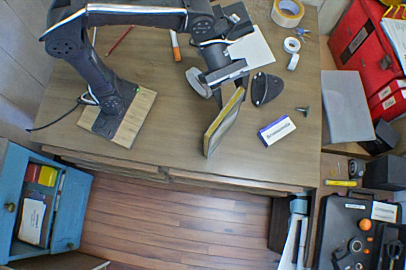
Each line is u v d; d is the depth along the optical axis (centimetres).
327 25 109.8
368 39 82.8
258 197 145.4
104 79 59.2
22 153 79.6
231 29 51.2
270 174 75.2
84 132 78.1
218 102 61.2
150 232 139.0
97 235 137.6
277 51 87.3
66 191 113.2
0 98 91.1
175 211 142.7
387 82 78.2
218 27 50.6
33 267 86.9
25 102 107.7
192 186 146.8
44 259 102.0
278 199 127.1
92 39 88.2
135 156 76.2
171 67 84.8
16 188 77.6
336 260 72.8
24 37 98.3
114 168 91.6
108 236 137.6
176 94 82.0
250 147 77.4
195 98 81.7
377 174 80.2
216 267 134.0
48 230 104.2
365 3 78.6
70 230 119.7
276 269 133.7
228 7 52.6
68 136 77.6
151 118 79.6
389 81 77.4
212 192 146.0
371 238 76.5
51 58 121.9
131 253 135.3
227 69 56.4
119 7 40.0
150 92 80.9
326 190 88.8
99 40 88.0
